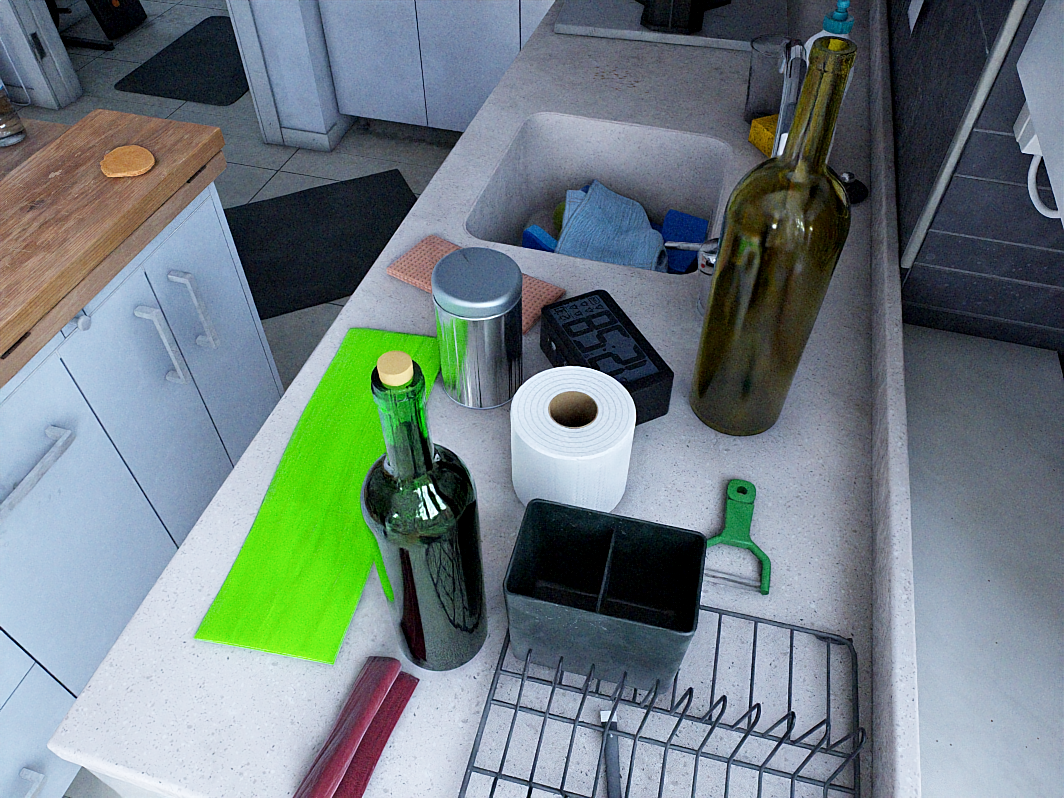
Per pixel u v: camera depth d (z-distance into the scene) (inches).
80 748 22.73
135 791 24.12
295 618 25.26
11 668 45.03
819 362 33.60
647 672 22.35
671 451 30.29
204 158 50.61
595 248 45.39
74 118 118.54
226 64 130.27
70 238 43.27
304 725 23.22
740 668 24.46
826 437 30.79
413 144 113.59
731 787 22.11
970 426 32.66
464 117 107.27
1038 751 23.84
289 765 22.46
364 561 26.63
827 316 35.60
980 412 33.19
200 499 60.15
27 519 43.94
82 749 22.71
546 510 23.06
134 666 24.41
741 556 27.17
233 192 105.10
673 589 24.33
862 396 32.28
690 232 45.36
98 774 23.78
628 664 22.26
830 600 26.05
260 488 29.02
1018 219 31.90
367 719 22.37
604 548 23.69
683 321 35.33
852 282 37.25
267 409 67.11
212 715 23.40
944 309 35.94
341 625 25.07
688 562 23.13
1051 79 19.89
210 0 149.22
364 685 23.28
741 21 55.97
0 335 38.48
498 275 28.64
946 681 25.32
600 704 23.69
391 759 22.59
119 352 48.31
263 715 23.41
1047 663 25.73
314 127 110.08
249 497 28.75
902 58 45.58
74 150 49.53
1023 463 31.35
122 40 137.23
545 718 22.94
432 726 23.23
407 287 36.84
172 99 122.60
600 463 25.56
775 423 31.27
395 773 22.33
